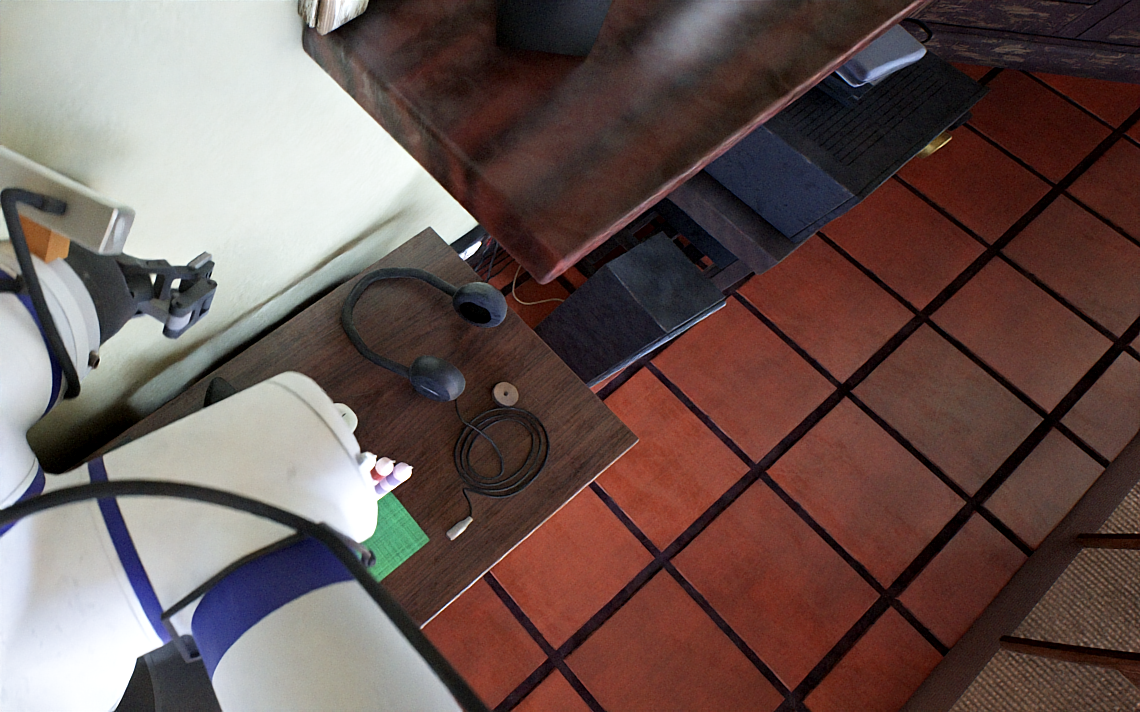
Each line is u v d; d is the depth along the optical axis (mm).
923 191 1837
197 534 282
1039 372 1629
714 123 466
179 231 659
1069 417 1584
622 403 1592
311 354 944
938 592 1429
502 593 1427
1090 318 1689
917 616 1410
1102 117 1942
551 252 431
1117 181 1853
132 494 226
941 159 1880
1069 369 1632
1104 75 1984
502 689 1352
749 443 1555
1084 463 1541
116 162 513
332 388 924
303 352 945
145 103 480
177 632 289
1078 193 1837
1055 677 1361
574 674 1367
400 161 877
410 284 989
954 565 1451
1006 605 1414
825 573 1443
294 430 300
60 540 281
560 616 1407
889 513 1494
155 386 985
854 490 1514
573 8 459
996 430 1571
